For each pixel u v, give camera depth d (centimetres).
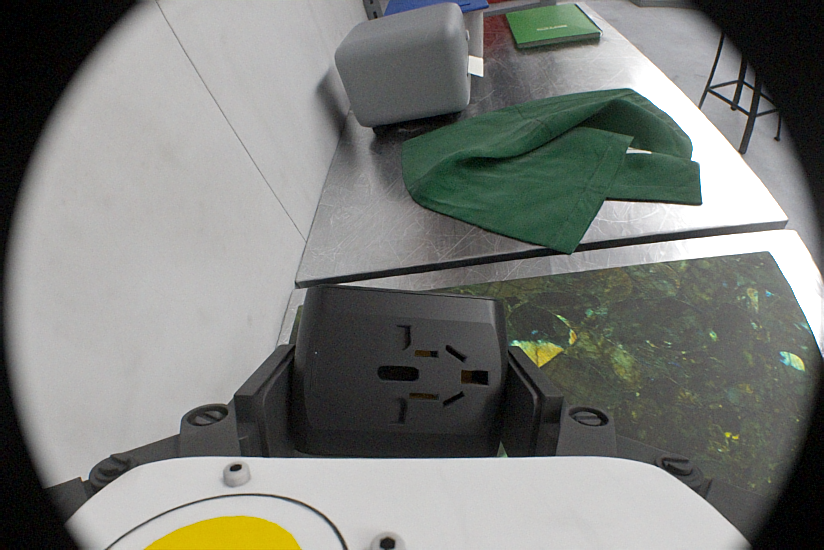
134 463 6.9
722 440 20.2
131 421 19.1
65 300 16.1
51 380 14.9
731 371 22.4
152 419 20.5
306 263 39.8
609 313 27.3
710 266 27.2
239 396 8.6
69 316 16.3
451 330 10.7
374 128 52.9
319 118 49.5
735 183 31.7
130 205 20.4
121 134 19.8
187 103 25.4
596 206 33.8
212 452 6.8
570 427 8.0
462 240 35.9
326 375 10.2
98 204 18.3
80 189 17.2
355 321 10.4
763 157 154.0
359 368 10.3
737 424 20.4
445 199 39.9
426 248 36.5
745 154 157.9
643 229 31.3
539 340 27.5
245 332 30.3
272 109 37.6
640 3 295.2
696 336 24.4
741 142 155.4
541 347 27.1
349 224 41.9
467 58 47.5
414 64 43.1
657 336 25.2
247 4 33.3
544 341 27.3
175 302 23.4
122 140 19.9
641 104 42.2
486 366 10.7
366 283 35.8
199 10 26.3
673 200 32.1
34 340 14.2
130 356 19.7
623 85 46.1
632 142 37.5
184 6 24.5
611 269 29.5
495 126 46.2
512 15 69.4
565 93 47.9
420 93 46.2
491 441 10.6
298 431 10.1
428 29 40.1
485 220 36.4
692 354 23.8
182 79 24.9
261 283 33.3
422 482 5.2
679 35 248.9
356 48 42.6
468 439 10.5
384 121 50.3
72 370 16.1
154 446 7.6
